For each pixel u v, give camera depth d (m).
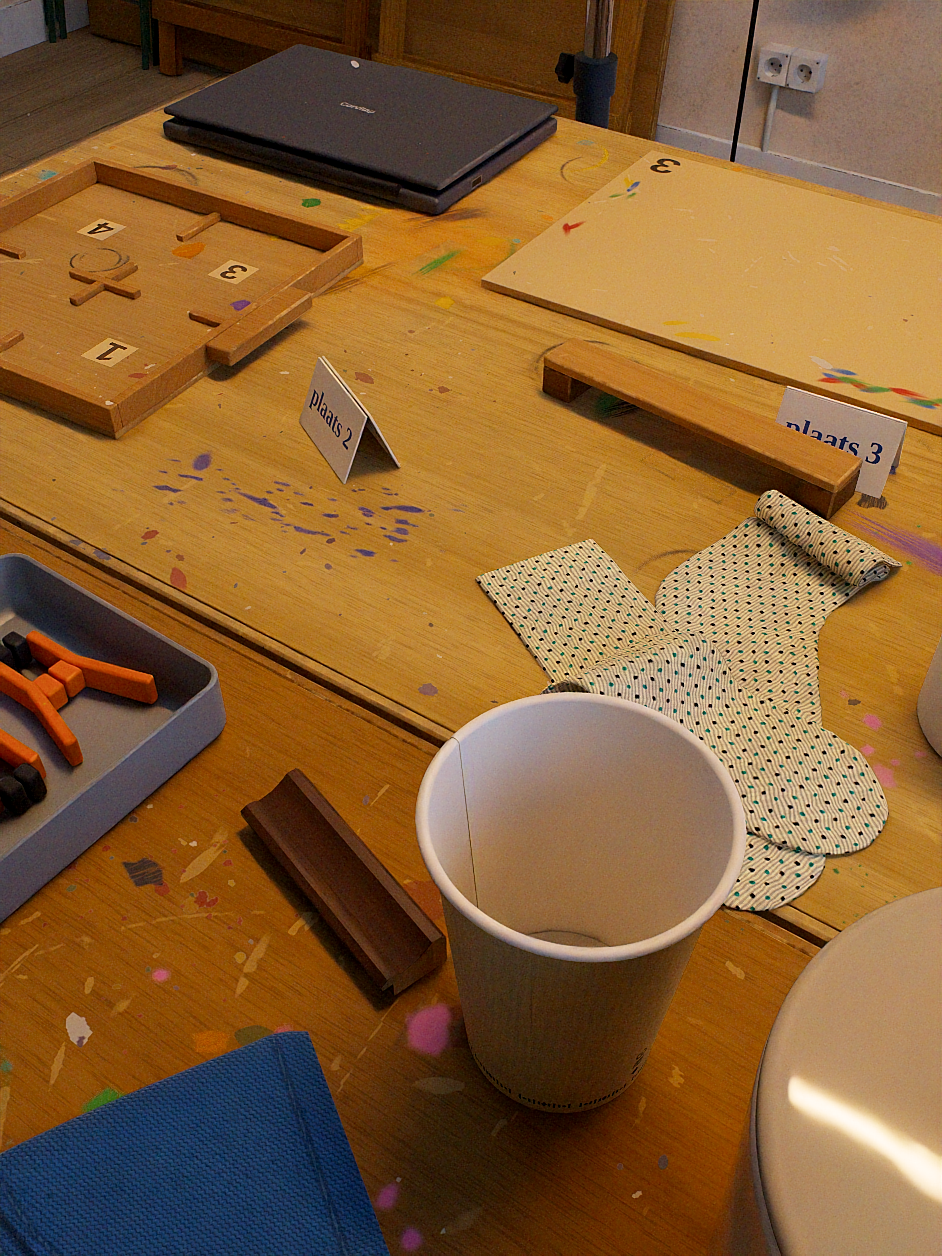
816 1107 0.324
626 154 1.182
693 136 2.768
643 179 1.123
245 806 0.597
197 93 1.211
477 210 1.094
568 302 0.962
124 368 0.897
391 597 0.728
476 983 0.448
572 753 0.485
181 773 0.631
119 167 1.097
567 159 1.173
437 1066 0.518
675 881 0.489
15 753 0.613
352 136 1.138
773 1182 0.313
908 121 2.503
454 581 0.738
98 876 0.586
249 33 3.064
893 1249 0.298
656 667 0.640
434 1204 0.477
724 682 0.664
